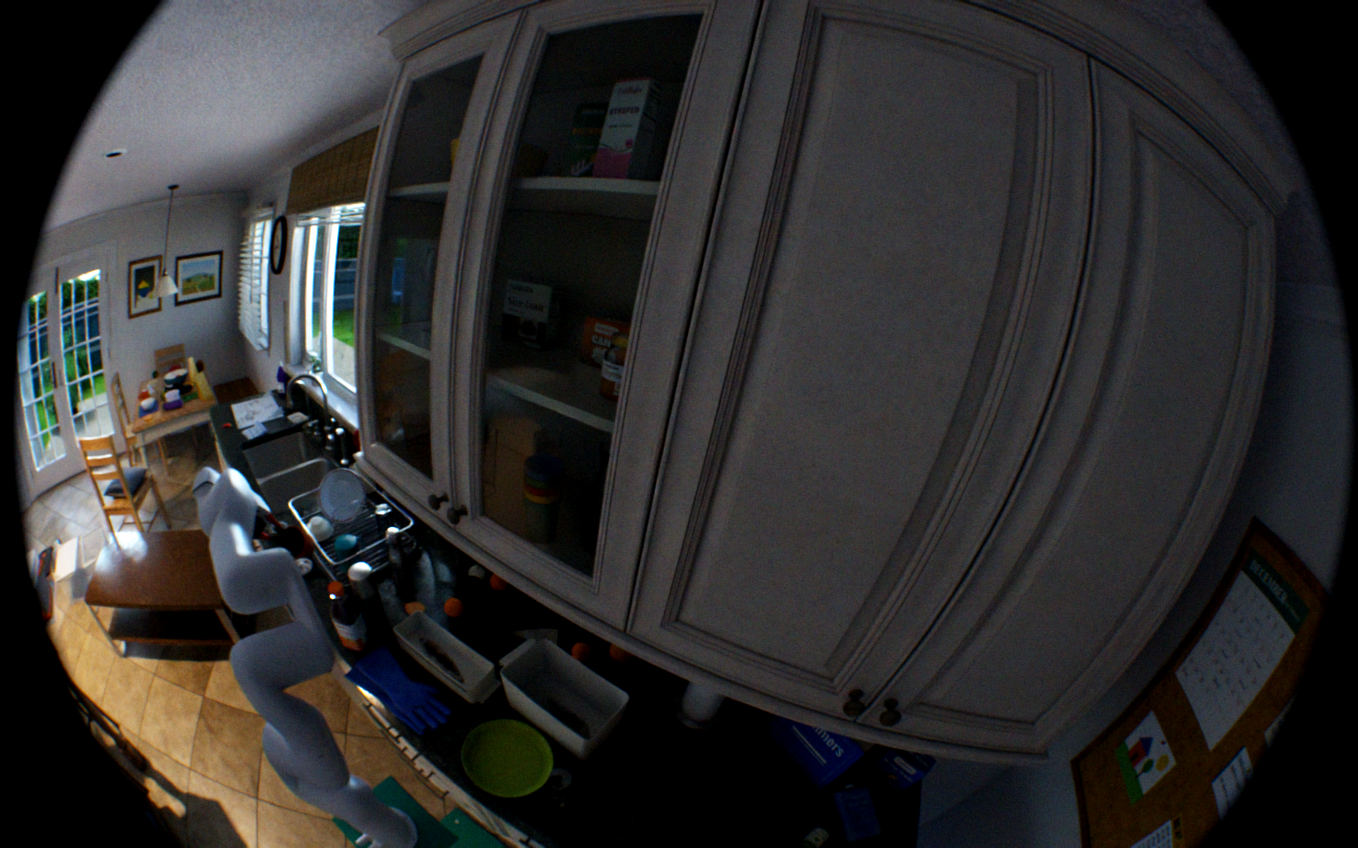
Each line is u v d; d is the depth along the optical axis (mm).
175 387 1455
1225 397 195
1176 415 242
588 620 631
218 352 2385
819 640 491
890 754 720
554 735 724
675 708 900
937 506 406
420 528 1292
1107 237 249
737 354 444
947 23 244
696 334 457
